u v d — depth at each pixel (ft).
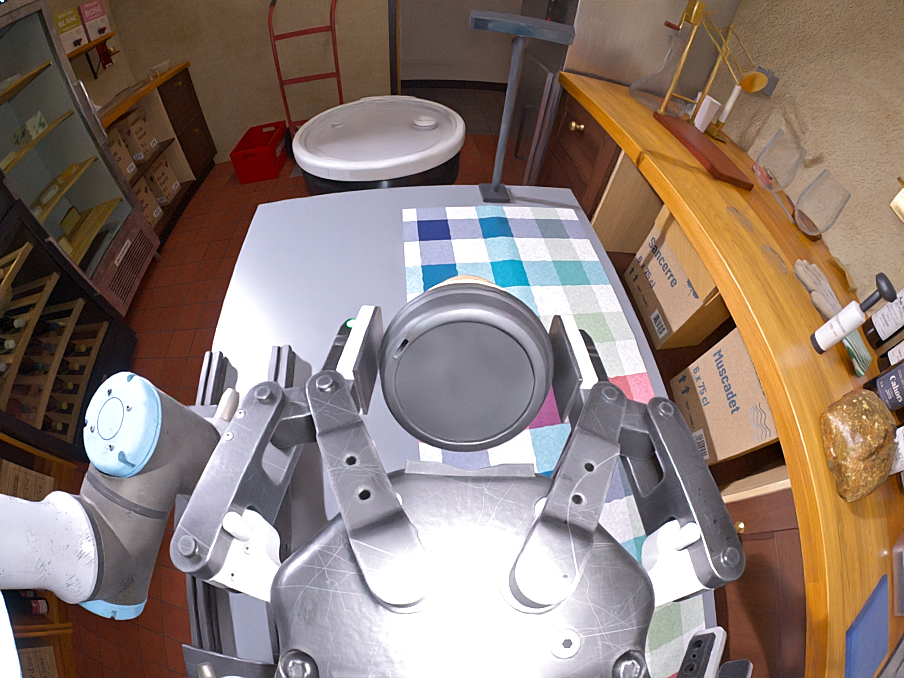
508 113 1.721
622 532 1.219
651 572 0.191
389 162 2.527
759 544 1.019
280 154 6.148
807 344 1.087
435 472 0.247
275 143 5.793
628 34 2.274
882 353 1.143
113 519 0.498
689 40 1.536
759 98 1.951
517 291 1.828
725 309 2.157
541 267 1.951
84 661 1.301
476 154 6.847
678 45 2.251
